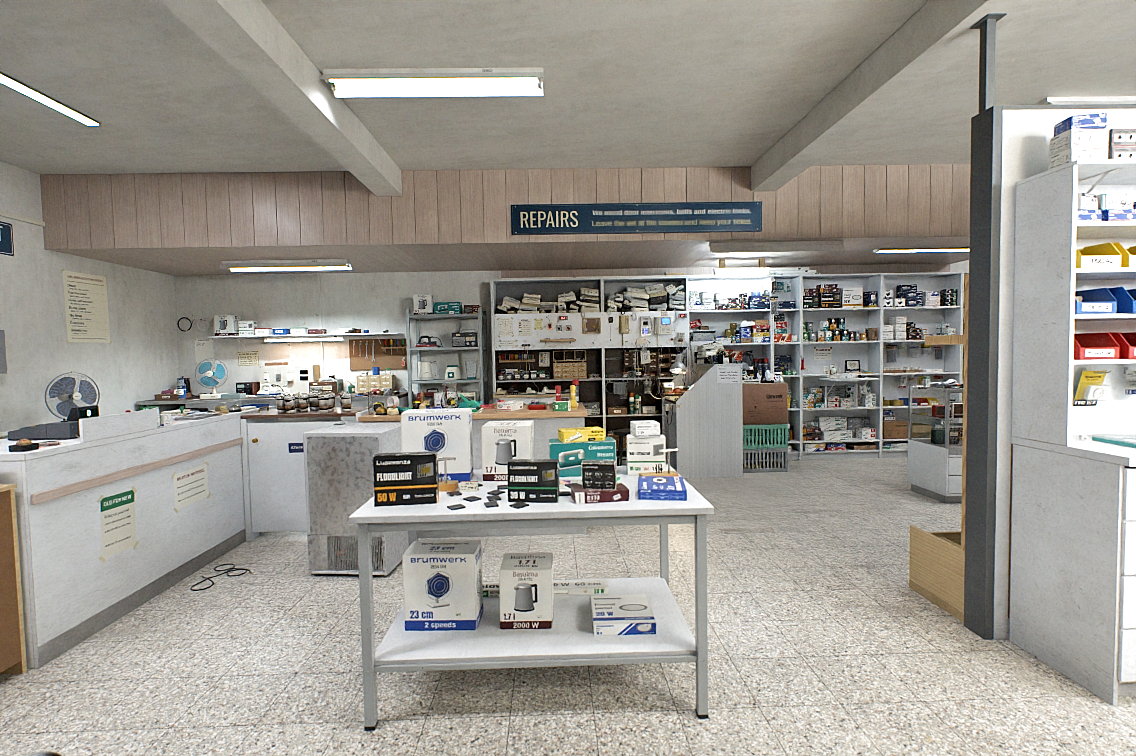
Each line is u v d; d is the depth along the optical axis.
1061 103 3.419
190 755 1.735
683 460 5.357
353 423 3.499
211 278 6.101
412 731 1.826
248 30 2.257
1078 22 2.649
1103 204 2.060
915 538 2.782
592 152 4.249
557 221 4.602
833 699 1.950
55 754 1.500
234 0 2.159
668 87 3.223
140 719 1.914
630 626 1.976
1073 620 2.022
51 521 2.318
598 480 1.906
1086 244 2.254
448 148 4.108
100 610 2.557
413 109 3.446
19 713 1.960
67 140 3.822
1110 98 3.452
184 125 3.615
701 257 5.568
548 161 4.429
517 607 2.027
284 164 4.380
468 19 2.531
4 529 2.146
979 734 1.760
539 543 3.606
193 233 4.552
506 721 1.867
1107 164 1.987
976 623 2.364
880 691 1.990
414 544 2.127
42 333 4.497
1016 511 2.262
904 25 2.624
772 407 5.569
